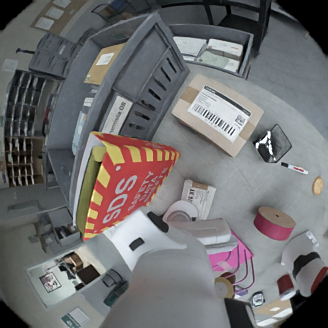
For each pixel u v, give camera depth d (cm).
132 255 10.7
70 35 88.9
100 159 16.6
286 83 50.6
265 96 23.5
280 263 18.6
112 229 63.0
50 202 186.3
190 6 75.5
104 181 16.6
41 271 227.4
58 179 35.0
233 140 24.4
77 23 77.0
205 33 40.7
